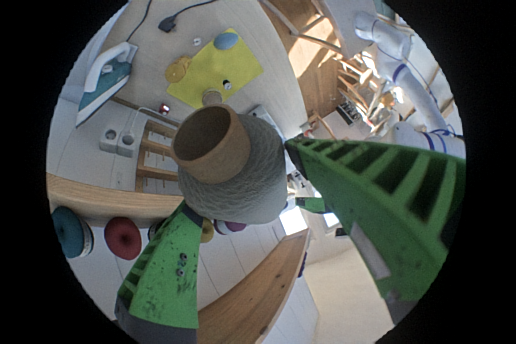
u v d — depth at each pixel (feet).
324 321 1.095
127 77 0.465
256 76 1.291
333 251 5.289
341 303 1.528
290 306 1.235
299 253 1.342
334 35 1.831
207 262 0.938
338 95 5.238
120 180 0.576
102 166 0.432
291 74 1.385
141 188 0.740
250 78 1.295
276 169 0.179
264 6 1.031
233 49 0.858
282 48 0.966
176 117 1.367
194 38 0.527
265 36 0.783
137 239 0.275
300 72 3.535
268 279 0.940
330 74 3.755
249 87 1.432
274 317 0.354
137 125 0.901
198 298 0.569
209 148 0.254
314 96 4.988
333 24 0.612
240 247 1.445
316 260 5.640
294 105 2.045
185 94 1.138
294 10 1.128
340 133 6.388
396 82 0.622
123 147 0.612
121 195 0.228
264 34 0.756
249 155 0.184
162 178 0.965
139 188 0.719
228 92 1.387
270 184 0.177
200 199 0.174
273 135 0.198
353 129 5.940
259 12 0.474
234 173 0.171
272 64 1.175
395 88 1.851
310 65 3.255
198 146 0.220
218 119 0.194
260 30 0.699
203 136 0.218
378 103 2.742
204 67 0.941
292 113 2.248
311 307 1.591
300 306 1.389
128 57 0.308
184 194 0.186
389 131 0.403
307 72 3.572
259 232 2.010
